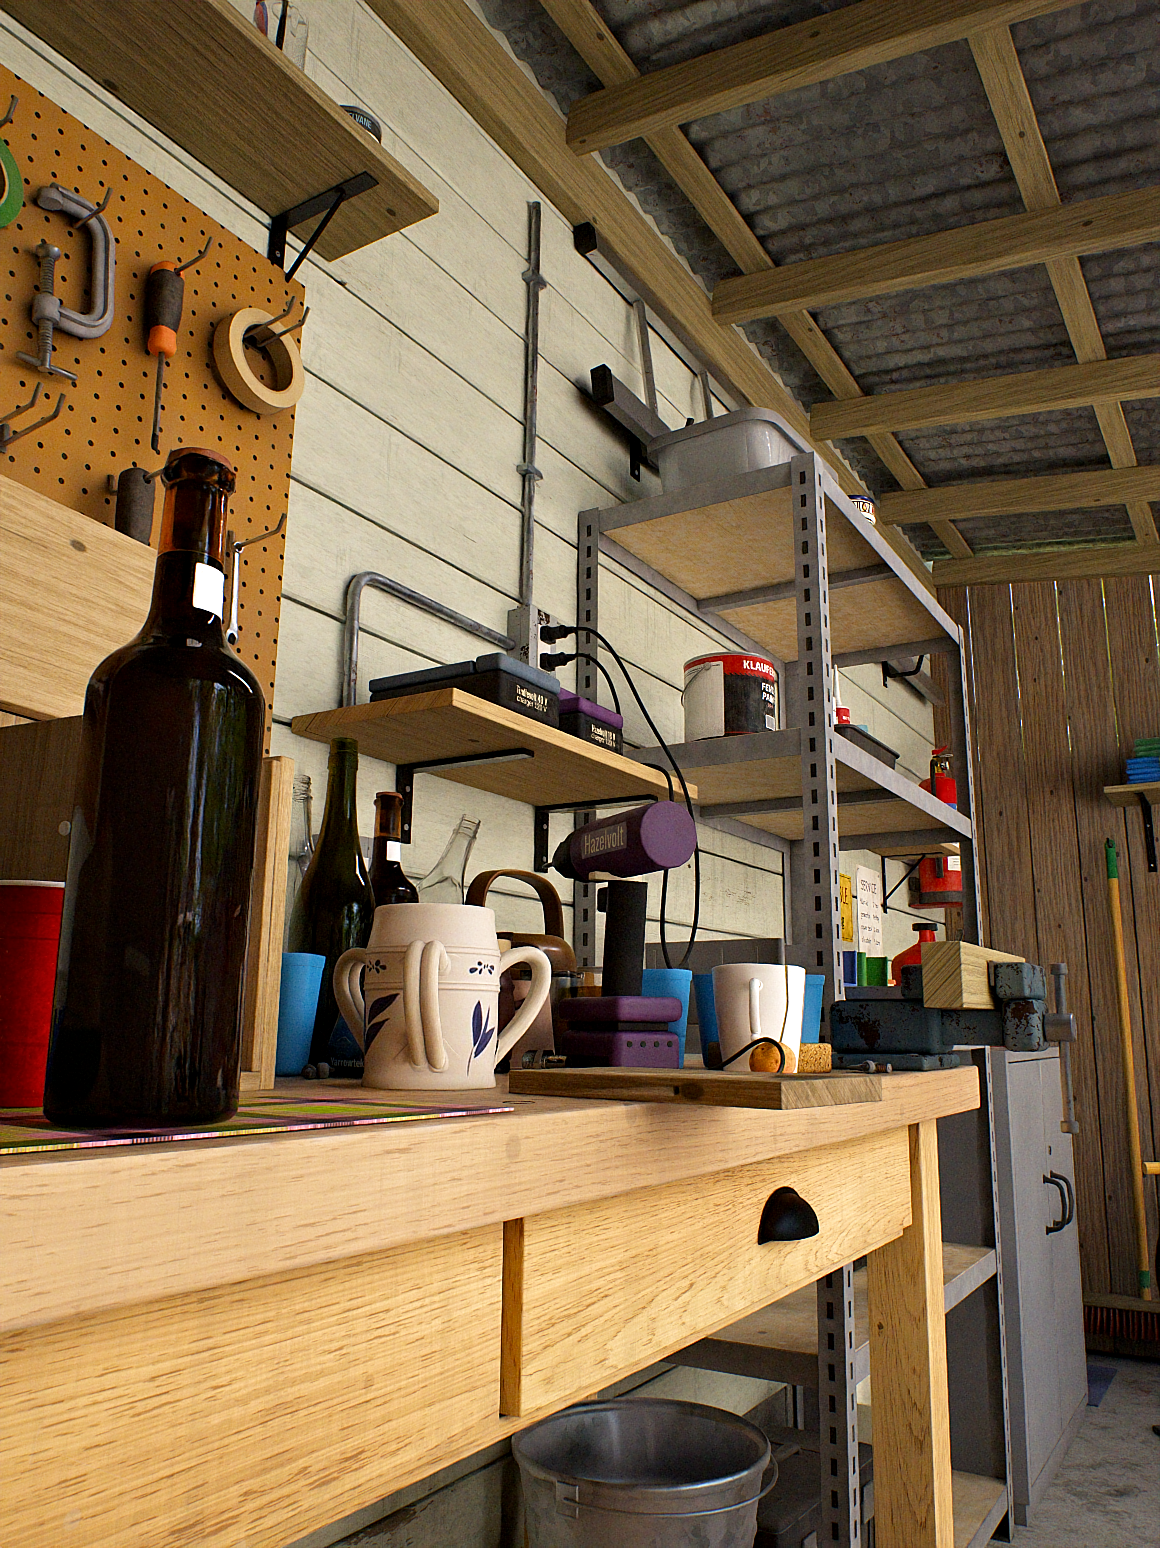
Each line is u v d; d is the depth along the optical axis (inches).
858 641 99.97
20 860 26.99
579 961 69.77
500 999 41.95
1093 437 118.42
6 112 41.20
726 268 98.11
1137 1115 131.18
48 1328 15.83
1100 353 100.85
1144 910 135.01
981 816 147.33
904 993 48.41
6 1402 15.18
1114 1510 86.76
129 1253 14.64
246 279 50.99
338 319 57.69
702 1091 25.56
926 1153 51.50
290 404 50.41
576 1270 27.27
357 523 57.33
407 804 57.68
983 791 147.78
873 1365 50.16
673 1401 53.01
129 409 44.76
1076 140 77.84
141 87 46.28
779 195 87.24
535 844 67.99
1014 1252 88.20
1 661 29.20
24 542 30.65
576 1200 23.67
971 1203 90.57
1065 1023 46.30
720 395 98.83
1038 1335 91.90
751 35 72.30
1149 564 140.28
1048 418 115.51
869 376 112.93
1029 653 148.00
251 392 48.57
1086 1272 130.76
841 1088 26.08
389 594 58.90
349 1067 36.67
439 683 52.53
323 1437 19.92
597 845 42.32
